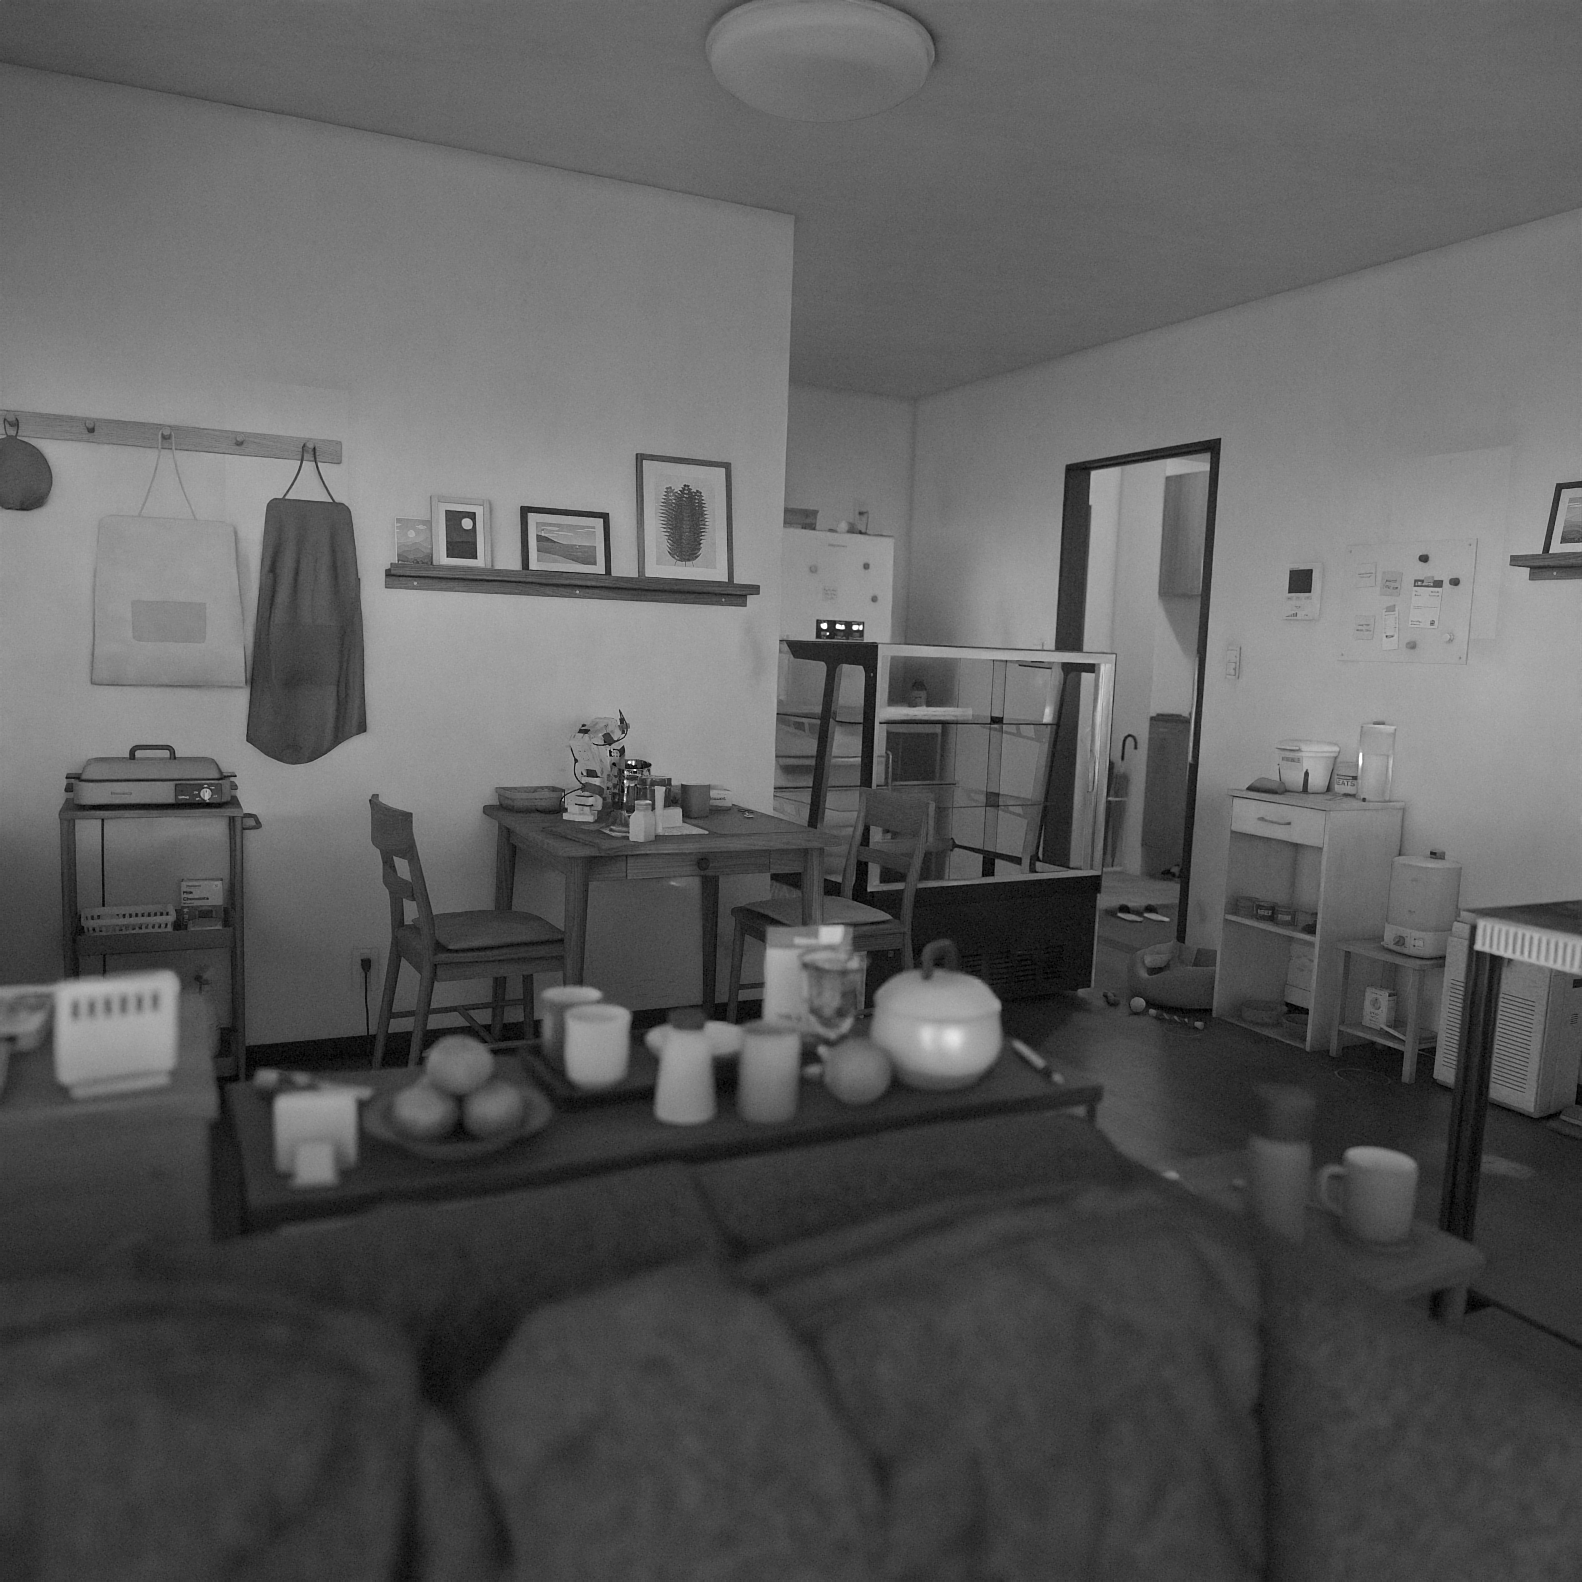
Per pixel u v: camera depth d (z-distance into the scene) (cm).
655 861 315.3
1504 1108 354.2
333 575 340.1
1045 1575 79.1
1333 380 431.3
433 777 363.3
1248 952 440.4
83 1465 59.0
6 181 301.8
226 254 324.5
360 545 347.3
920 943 419.8
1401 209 362.9
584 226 363.5
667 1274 82.6
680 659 391.7
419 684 358.5
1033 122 315.6
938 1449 77.3
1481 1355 96.2
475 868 371.6
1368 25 259.2
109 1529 59.0
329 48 288.2
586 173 362.1
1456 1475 88.5
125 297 315.8
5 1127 99.2
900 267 440.3
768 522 399.2
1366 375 419.4
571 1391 74.1
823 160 346.1
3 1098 102.8
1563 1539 82.1
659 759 392.6
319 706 342.6
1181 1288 90.6
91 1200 102.6
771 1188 107.1
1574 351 356.7
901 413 665.4
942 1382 79.8
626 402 374.9
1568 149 315.0
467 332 352.9
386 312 343.1
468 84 305.5
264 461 334.3
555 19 271.7
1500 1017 352.2
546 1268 94.6
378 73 300.7
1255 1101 142.2
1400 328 407.4
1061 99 301.7
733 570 389.2
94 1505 58.9
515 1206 99.1
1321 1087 367.3
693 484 384.8
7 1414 57.6
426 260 345.9
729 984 379.6
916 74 275.5
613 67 293.9
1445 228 376.5
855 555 585.8
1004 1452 78.6
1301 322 442.9
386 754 356.8
